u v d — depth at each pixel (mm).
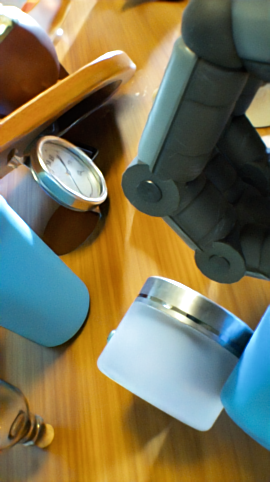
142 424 243
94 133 425
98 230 350
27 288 270
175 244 296
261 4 78
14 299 266
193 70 96
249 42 83
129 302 295
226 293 254
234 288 252
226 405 171
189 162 115
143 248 312
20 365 327
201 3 88
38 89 443
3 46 407
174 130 108
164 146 113
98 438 255
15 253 262
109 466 241
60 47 599
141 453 234
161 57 425
